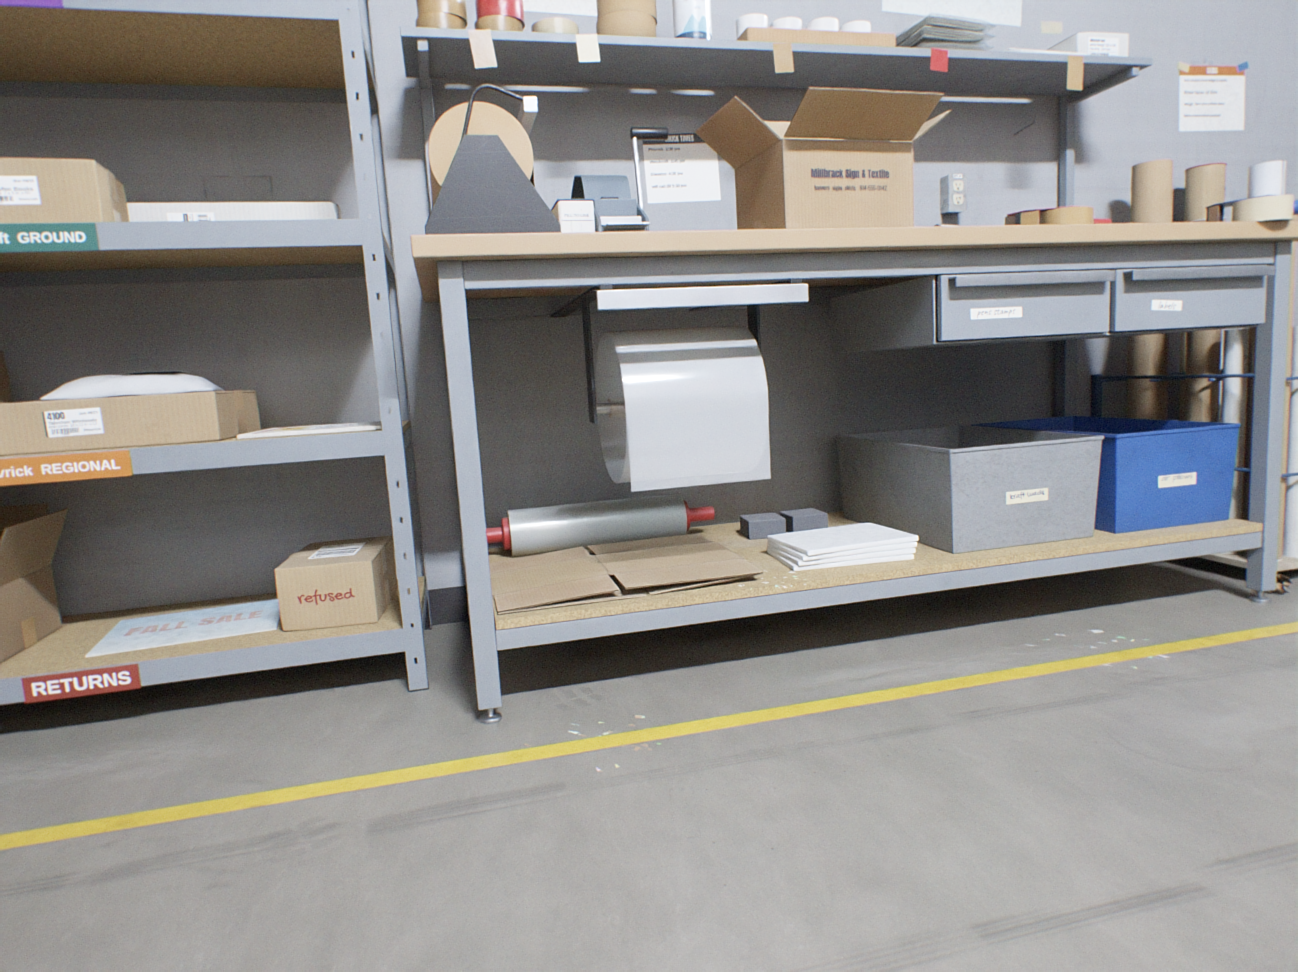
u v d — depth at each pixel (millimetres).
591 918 995
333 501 2163
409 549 1740
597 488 2335
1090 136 2592
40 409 1611
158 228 1557
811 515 2196
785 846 1122
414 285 2149
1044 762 1309
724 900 1015
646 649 1961
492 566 1997
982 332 1745
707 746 1435
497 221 1477
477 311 2141
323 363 2117
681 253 1549
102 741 1609
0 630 1685
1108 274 1771
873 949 915
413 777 1383
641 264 1555
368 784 1367
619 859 1114
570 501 2320
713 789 1286
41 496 1996
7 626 1710
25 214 1559
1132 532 1989
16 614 1746
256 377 2082
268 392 2093
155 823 1281
